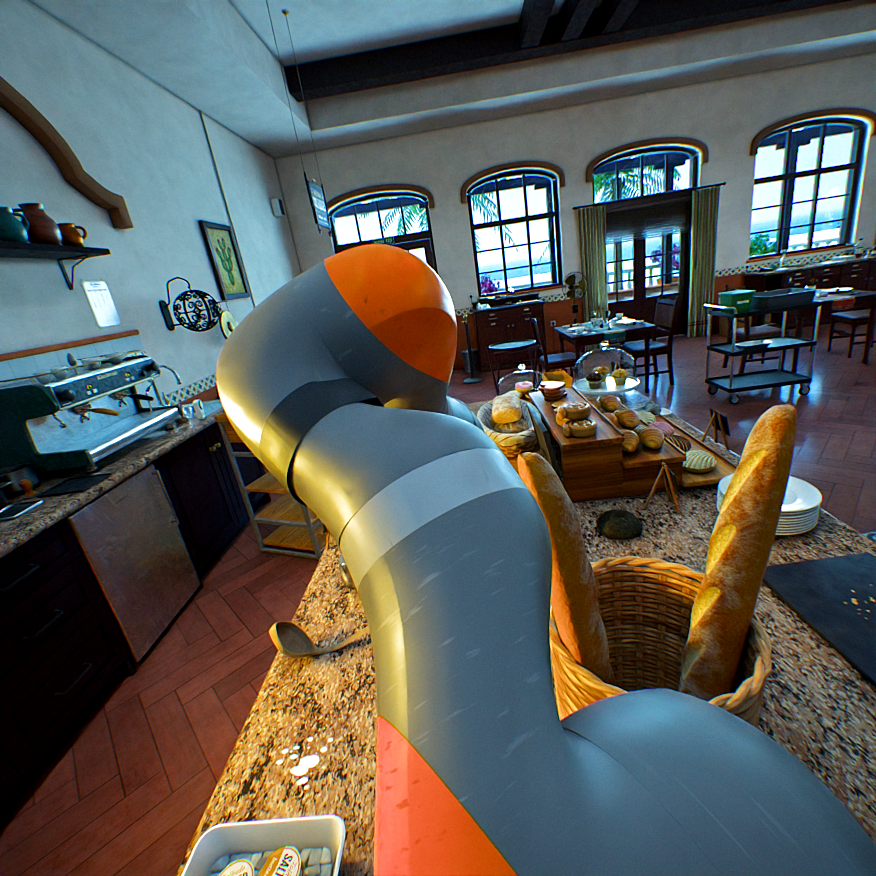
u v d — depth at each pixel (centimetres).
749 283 697.4
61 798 161.9
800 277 660.5
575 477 124.7
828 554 93.3
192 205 431.2
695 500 119.5
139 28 321.4
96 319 298.0
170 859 138.6
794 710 64.7
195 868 52.6
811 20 531.7
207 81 410.8
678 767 19.4
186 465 269.4
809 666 70.7
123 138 347.7
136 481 228.4
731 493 47.9
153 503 238.1
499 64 516.6
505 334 695.2
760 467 44.2
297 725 74.2
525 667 21.0
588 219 675.3
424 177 668.4
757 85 624.2
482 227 700.1
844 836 18.3
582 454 122.3
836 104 630.2
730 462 127.7
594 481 125.0
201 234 440.2
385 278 35.3
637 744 20.8
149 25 319.8
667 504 119.7
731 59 555.9
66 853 144.6
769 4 474.3
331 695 78.7
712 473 124.7
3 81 245.7
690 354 630.1
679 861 16.5
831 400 401.7
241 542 317.2
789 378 429.0
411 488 26.0
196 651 221.9
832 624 76.2
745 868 16.4
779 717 64.1
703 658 51.9
